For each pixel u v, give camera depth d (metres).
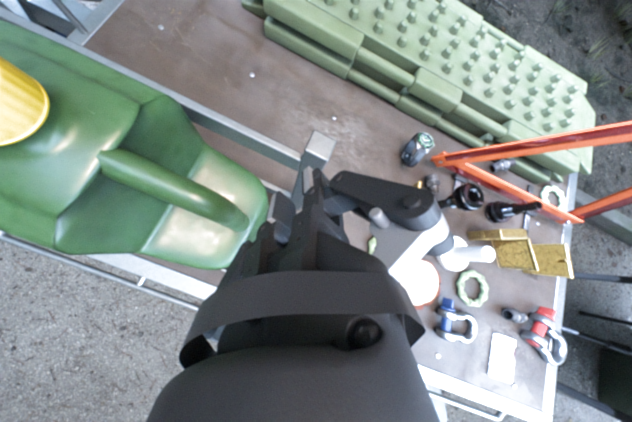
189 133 0.200
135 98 0.144
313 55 0.456
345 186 0.091
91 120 0.123
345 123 0.467
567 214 0.484
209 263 0.235
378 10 0.415
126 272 0.855
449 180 0.499
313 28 0.402
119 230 0.168
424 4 0.462
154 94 0.154
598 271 1.390
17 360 0.745
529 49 0.510
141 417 0.788
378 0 0.436
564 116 0.494
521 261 0.442
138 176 0.129
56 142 0.115
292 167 0.222
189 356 0.065
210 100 0.413
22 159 0.111
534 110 0.477
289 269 0.068
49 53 0.140
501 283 0.480
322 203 0.102
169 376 0.827
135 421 0.783
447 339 0.395
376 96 0.497
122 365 0.803
